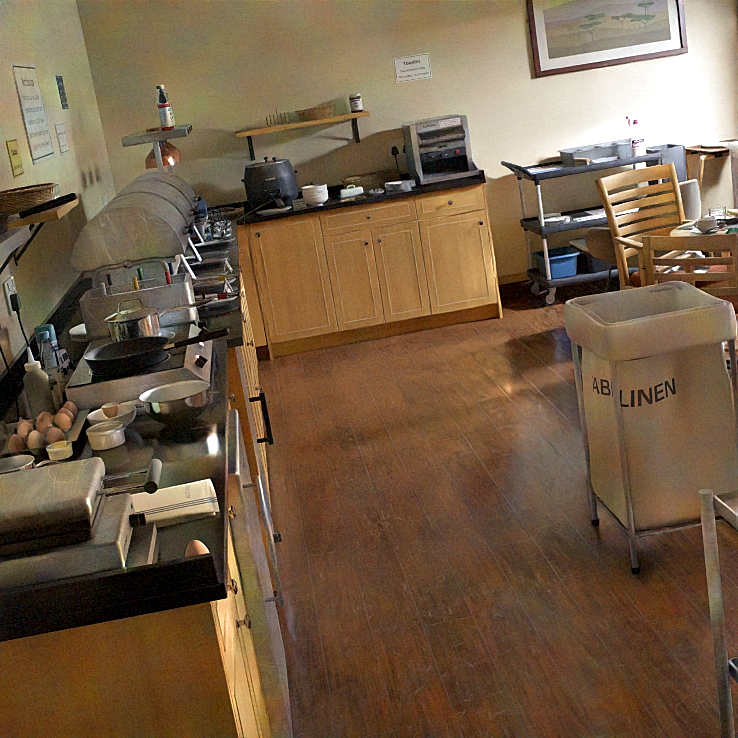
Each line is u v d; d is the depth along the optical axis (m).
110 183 7.657
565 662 3.362
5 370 3.761
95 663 2.012
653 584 3.739
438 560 4.180
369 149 7.972
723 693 2.211
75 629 1.994
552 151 8.111
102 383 3.237
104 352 3.462
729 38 8.072
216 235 6.669
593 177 8.181
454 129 7.858
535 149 8.095
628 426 3.719
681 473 3.810
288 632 3.822
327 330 7.579
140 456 2.790
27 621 1.978
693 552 3.914
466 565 4.102
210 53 7.723
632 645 3.393
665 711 3.042
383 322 7.608
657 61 8.053
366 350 7.422
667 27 7.999
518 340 7.053
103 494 2.099
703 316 3.648
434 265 7.562
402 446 5.473
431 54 7.879
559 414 5.561
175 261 4.458
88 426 3.130
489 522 4.439
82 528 2.044
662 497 3.780
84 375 3.338
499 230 8.191
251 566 2.885
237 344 3.936
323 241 7.452
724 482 3.816
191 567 1.988
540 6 7.877
